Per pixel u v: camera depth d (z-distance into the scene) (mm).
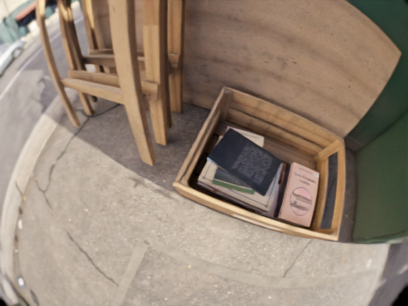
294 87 366
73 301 207
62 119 569
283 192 384
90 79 374
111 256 334
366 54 175
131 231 377
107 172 458
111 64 402
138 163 474
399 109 194
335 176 441
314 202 347
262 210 340
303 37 253
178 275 322
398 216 131
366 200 326
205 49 388
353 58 210
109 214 395
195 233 381
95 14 357
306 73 318
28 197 379
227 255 350
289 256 332
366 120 343
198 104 566
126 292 279
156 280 310
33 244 283
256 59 356
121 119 555
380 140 321
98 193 424
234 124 528
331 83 297
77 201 404
